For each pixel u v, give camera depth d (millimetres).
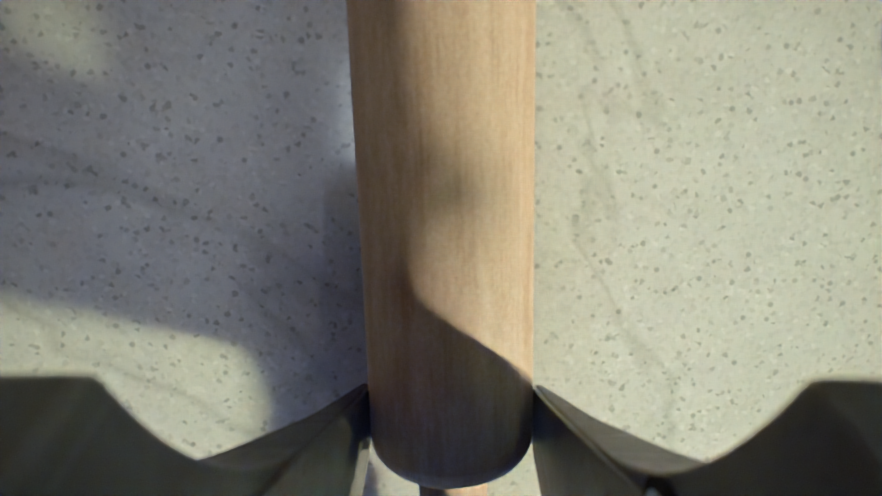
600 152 154
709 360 168
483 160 111
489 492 173
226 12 141
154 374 159
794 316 167
